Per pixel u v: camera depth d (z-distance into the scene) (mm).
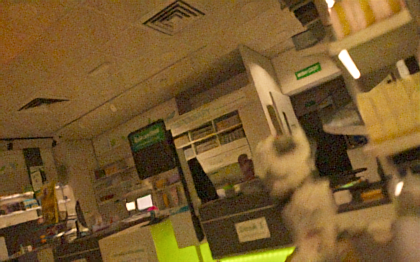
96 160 7142
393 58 1196
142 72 4419
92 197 6733
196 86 5831
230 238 1905
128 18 3036
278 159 455
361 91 1749
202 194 2239
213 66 5066
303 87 5270
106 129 6856
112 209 6918
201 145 5019
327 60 5080
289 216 408
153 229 2147
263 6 3633
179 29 3515
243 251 1865
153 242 2115
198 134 5043
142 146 2161
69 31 2947
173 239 2278
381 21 852
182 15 3247
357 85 1755
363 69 1226
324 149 8857
